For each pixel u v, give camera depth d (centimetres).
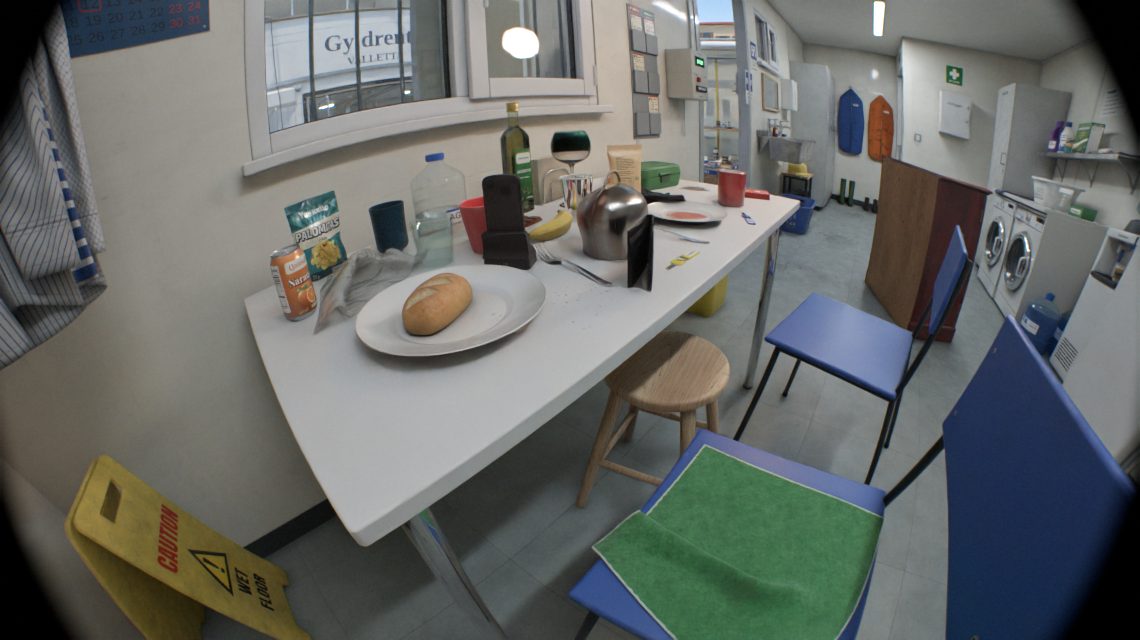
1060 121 120.2
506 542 96.0
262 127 61.8
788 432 122.9
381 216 75.5
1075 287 106.4
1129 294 51.4
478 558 91.0
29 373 28.1
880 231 201.1
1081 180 112.6
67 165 21.4
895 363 78.8
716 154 589.6
